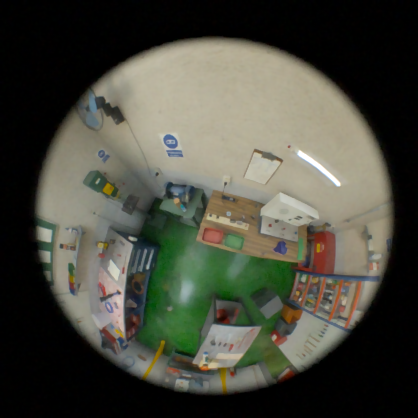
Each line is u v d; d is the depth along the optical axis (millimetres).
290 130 282
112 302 521
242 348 416
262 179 720
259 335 942
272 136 370
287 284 1407
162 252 1649
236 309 1128
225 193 1110
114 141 503
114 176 852
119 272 725
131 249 853
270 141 406
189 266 1586
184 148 638
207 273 1552
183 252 1671
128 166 979
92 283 463
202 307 1299
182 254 1657
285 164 504
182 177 1048
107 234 884
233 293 1414
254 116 301
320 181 441
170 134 508
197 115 363
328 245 839
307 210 626
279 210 761
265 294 1171
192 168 863
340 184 304
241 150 548
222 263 1620
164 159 795
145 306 1176
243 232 960
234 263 1620
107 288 592
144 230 1781
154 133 496
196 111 337
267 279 1488
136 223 1598
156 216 1849
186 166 851
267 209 864
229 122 378
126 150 665
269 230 898
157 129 462
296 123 228
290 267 1541
